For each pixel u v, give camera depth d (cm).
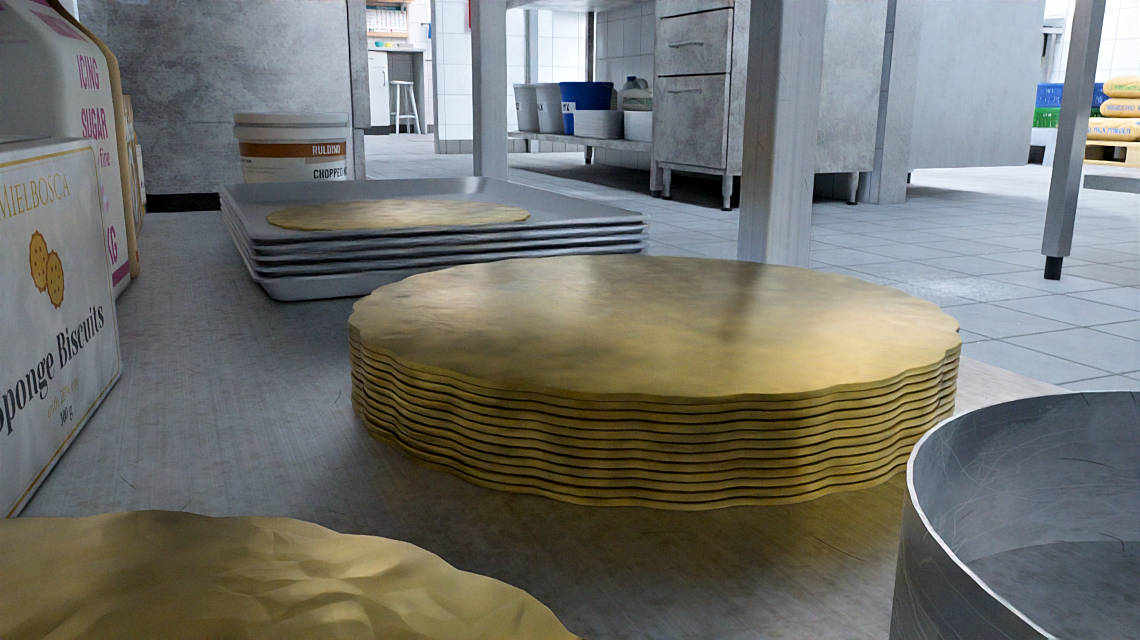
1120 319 151.9
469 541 27.9
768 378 31.1
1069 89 177.4
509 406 30.7
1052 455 27.2
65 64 51.1
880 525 29.2
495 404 30.8
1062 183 180.7
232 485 31.9
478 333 36.8
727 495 30.3
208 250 81.6
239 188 93.4
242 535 18.9
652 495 30.1
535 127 483.0
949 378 35.7
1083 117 177.4
